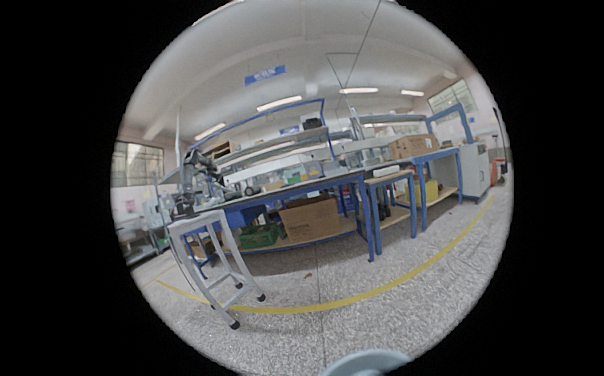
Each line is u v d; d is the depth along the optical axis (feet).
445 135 9.604
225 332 1.019
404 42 3.803
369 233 2.633
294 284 2.569
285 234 4.393
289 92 9.753
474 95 3.600
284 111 12.717
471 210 2.261
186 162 1.781
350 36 4.072
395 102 12.820
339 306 1.689
